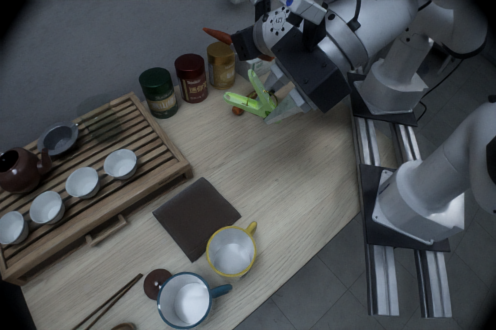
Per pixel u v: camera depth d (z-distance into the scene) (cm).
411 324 101.8
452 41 38.5
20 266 36.2
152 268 44.0
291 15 23.6
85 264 43.4
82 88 53.5
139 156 50.4
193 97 64.5
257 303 42.0
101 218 42.6
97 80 54.7
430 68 209.4
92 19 44.8
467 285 111.0
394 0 22.5
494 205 22.1
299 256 46.6
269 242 47.8
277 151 59.4
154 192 49.1
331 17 25.1
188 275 36.2
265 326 100.5
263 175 55.7
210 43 68.7
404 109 61.7
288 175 56.0
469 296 107.9
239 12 67.2
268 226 49.5
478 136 25.9
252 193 53.1
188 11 57.4
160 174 47.1
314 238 48.6
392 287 40.4
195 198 49.6
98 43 49.0
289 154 59.2
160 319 39.7
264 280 44.1
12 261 37.0
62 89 50.4
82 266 43.1
